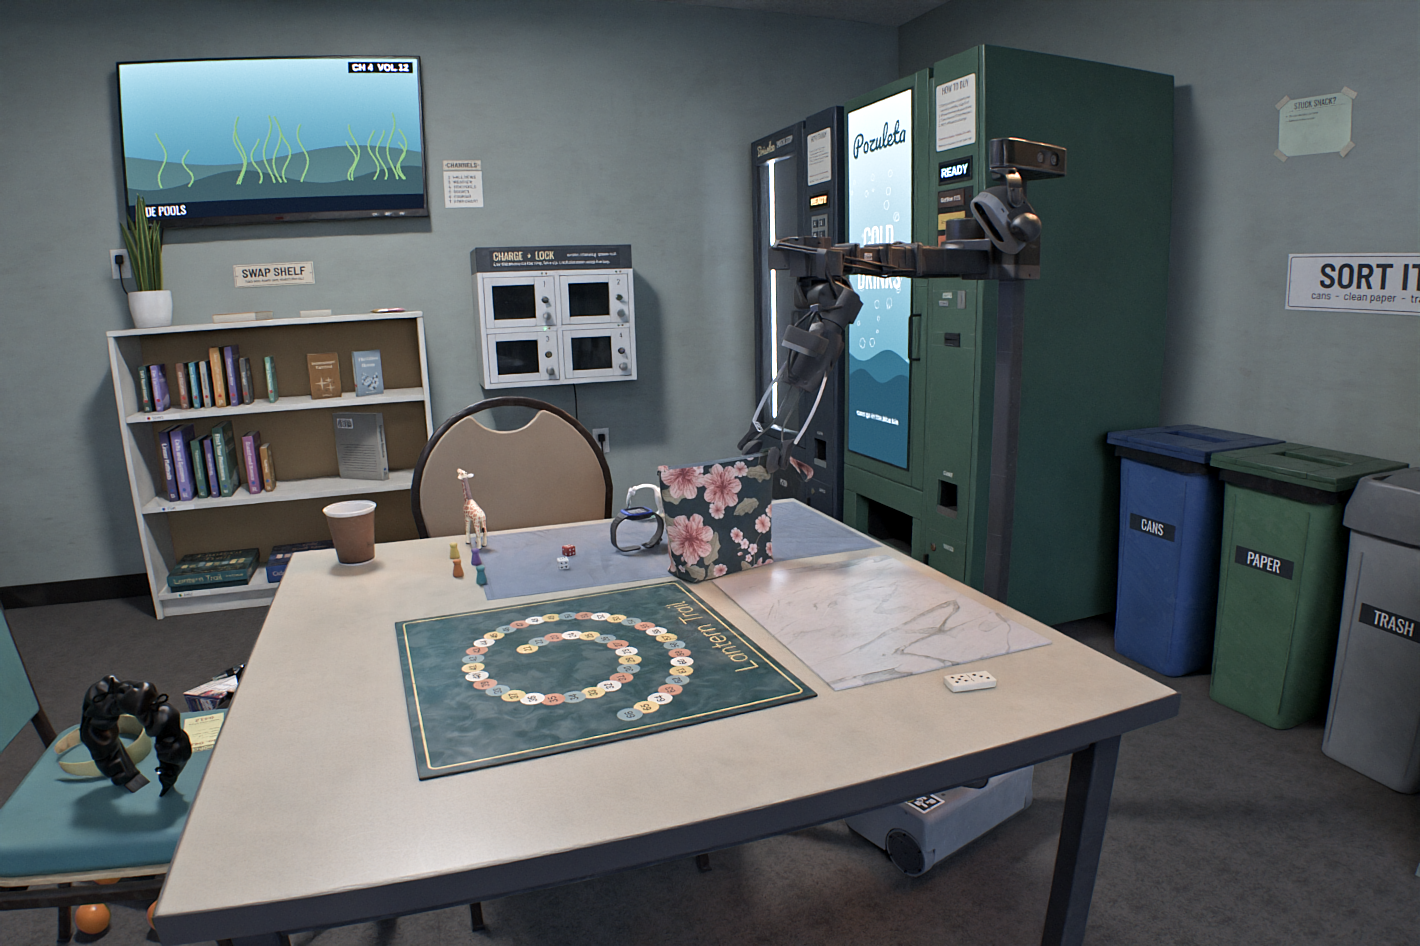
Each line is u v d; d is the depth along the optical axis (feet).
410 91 9.840
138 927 4.429
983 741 2.341
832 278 3.825
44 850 2.913
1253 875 4.693
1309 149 6.525
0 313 9.021
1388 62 5.715
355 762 2.294
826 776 2.204
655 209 11.511
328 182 9.759
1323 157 6.418
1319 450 6.609
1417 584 5.099
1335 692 5.782
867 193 8.795
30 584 9.734
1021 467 7.783
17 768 6.062
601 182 11.187
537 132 10.766
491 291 10.138
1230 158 7.303
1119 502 8.324
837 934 4.542
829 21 11.739
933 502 8.301
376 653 3.047
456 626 3.279
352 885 1.771
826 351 3.877
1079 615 8.468
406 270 10.599
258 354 10.158
